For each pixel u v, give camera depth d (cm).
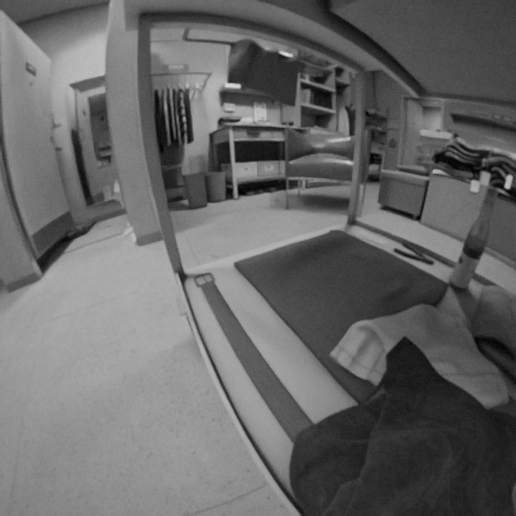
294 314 29.8
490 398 8.3
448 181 101.9
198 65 167.5
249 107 226.6
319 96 230.2
